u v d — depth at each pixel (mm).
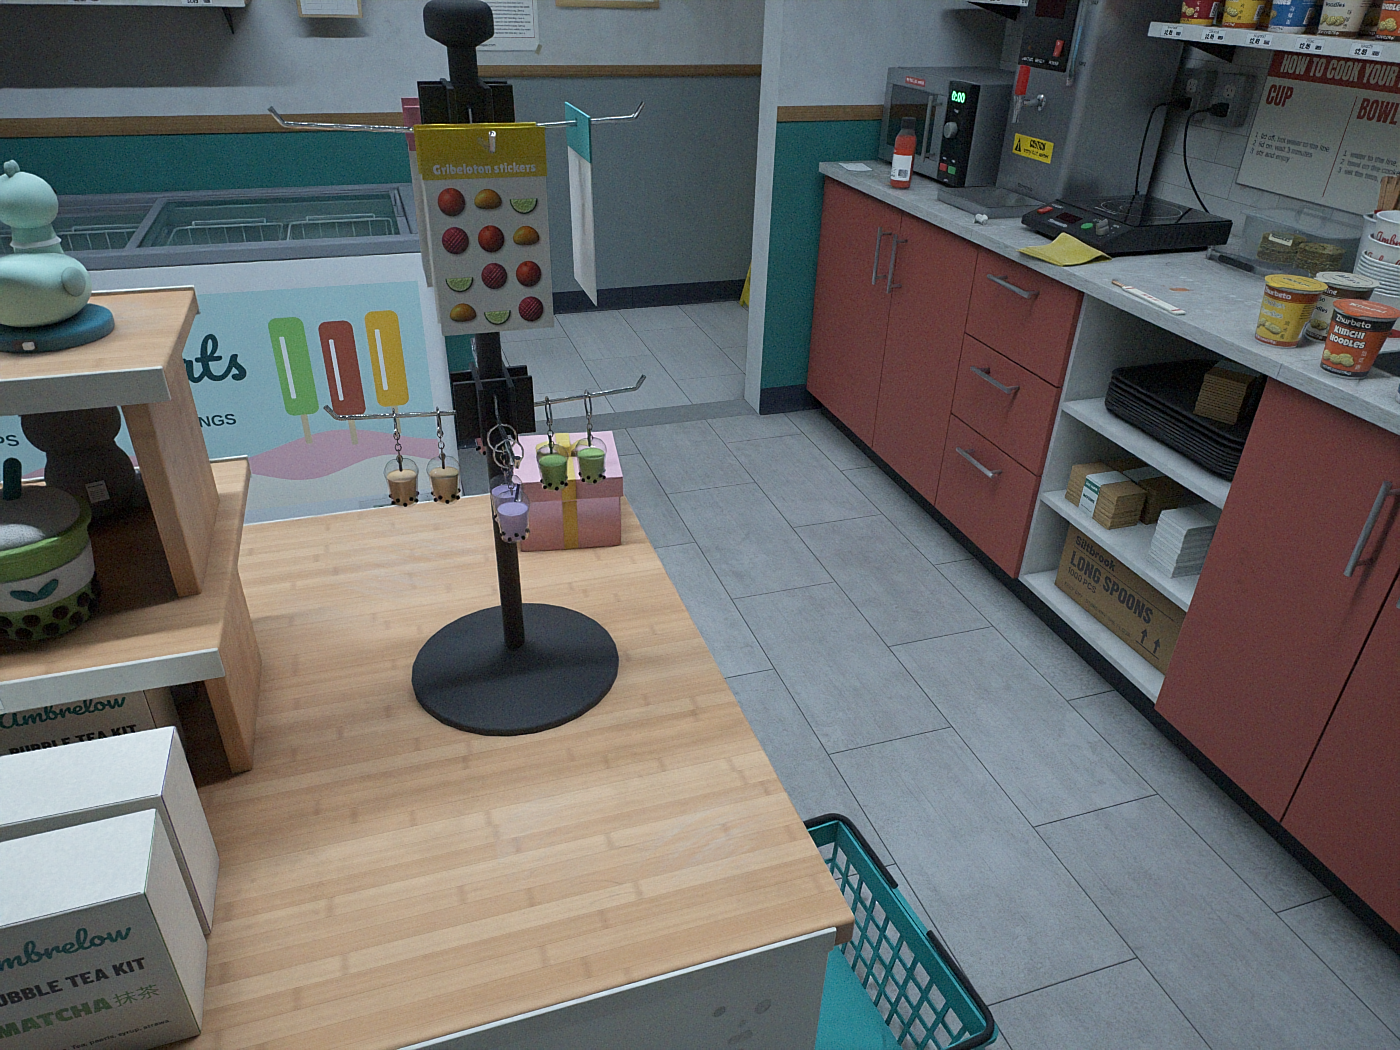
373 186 2758
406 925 764
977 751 2097
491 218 722
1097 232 2204
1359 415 1517
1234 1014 1582
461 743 941
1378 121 2049
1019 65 2594
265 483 2451
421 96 732
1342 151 2132
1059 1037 1540
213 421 2335
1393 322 1526
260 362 2302
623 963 740
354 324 2327
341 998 709
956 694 2259
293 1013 698
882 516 2979
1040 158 2565
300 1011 700
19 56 2428
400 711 978
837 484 3154
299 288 2248
